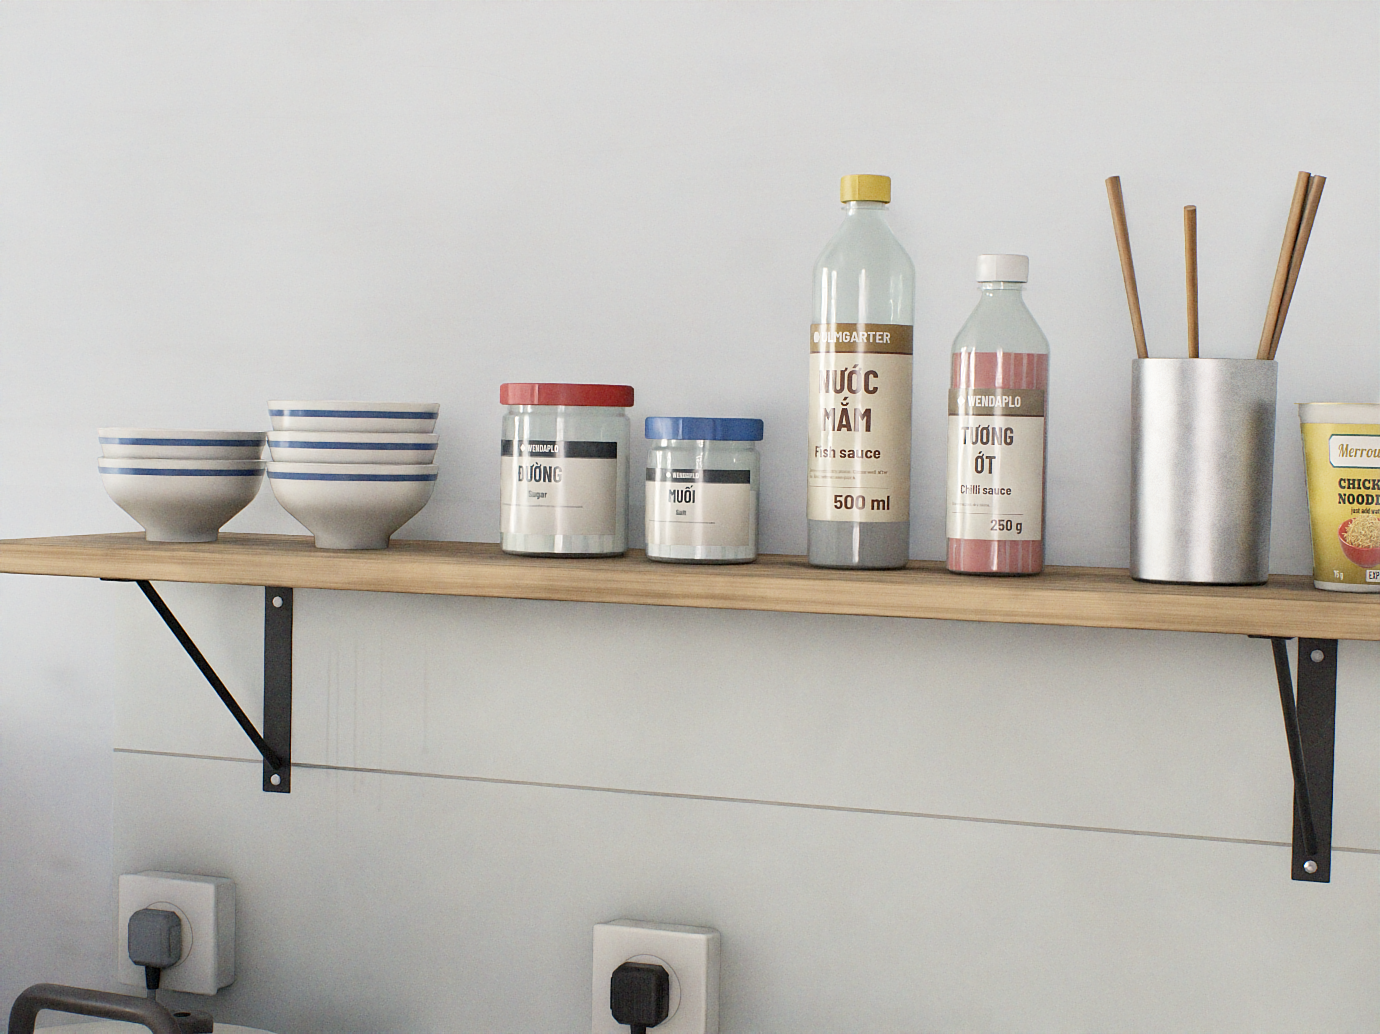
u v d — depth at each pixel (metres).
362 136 1.750
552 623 1.700
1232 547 1.375
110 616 1.846
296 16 1.768
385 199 1.745
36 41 1.855
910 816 1.605
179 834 1.823
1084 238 1.554
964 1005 1.596
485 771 1.724
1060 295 1.561
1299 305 1.505
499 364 1.715
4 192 1.871
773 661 1.639
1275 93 1.506
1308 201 1.377
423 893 1.746
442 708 1.735
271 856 1.793
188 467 1.616
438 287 1.731
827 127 1.617
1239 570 1.377
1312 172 1.499
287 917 1.790
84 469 1.851
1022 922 1.579
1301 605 1.274
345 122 1.755
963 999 1.596
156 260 1.820
